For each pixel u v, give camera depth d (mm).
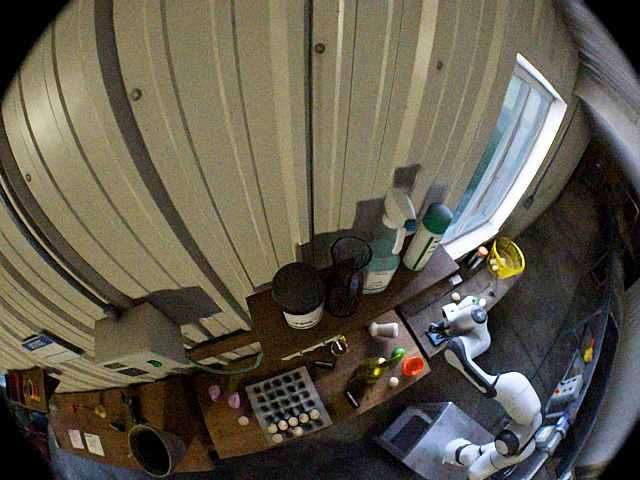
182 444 572
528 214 1875
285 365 923
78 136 123
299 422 743
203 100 198
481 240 1241
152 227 285
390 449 922
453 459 616
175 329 437
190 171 256
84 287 238
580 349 1020
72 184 153
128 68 114
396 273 567
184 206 293
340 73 238
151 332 328
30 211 101
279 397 808
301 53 188
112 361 268
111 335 297
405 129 356
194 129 219
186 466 517
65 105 81
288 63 193
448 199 598
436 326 814
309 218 422
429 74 261
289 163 312
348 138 335
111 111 128
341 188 413
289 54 184
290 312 411
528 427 304
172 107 181
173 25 106
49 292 200
